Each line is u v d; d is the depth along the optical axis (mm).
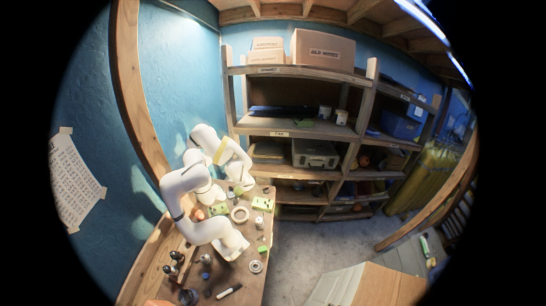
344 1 370
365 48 684
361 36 628
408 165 745
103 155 211
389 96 779
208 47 754
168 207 269
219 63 994
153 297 161
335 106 1014
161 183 273
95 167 174
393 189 923
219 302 245
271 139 1313
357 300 211
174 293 224
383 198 980
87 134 139
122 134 294
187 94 678
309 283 739
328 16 565
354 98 929
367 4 253
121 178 290
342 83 856
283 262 975
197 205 690
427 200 917
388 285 197
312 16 598
